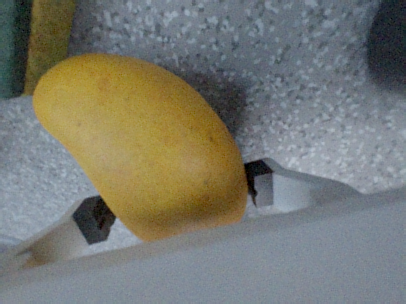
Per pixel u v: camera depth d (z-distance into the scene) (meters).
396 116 0.100
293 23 0.086
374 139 0.107
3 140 0.134
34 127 0.126
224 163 0.069
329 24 0.085
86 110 0.063
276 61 0.094
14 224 0.179
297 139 0.111
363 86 0.095
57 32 0.088
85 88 0.063
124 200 0.066
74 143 0.067
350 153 0.112
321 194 0.059
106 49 0.099
